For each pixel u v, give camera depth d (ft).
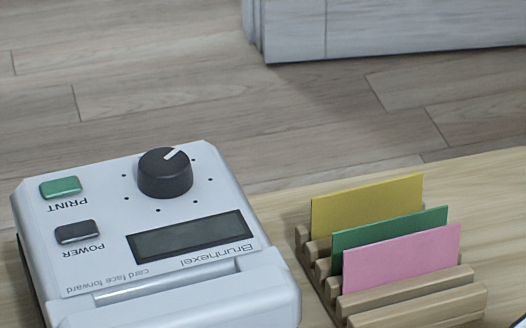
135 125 7.240
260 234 2.404
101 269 2.310
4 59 7.806
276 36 7.566
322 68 7.691
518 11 7.665
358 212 2.616
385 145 7.065
